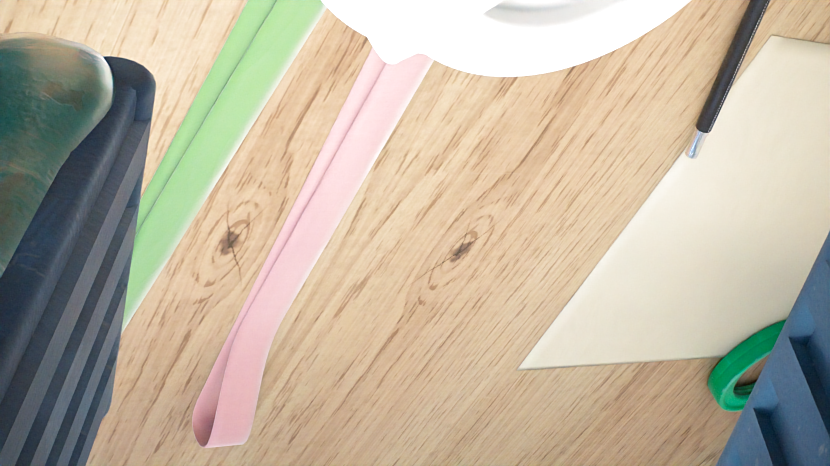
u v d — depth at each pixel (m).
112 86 0.067
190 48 0.350
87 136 0.063
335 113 0.393
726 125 0.482
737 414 0.698
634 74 0.438
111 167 0.064
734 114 0.479
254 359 0.464
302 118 0.388
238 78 0.363
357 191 0.425
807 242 0.580
